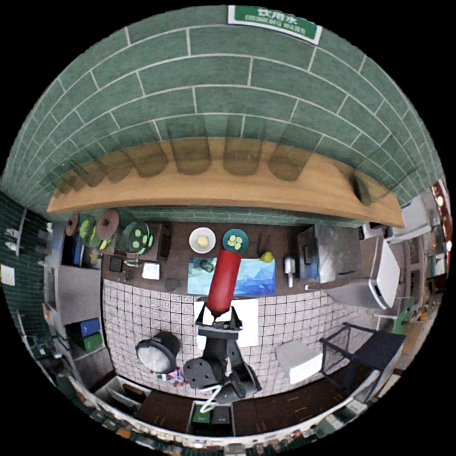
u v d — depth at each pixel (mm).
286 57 68
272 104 173
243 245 776
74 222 377
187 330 1386
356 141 181
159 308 1454
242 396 144
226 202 226
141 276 731
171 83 130
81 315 880
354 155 226
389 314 1188
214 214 719
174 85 135
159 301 1482
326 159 260
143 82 111
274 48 56
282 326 1405
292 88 128
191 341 1340
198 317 288
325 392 599
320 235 564
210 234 784
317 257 547
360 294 869
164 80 120
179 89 146
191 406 759
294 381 711
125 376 987
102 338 1115
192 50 69
